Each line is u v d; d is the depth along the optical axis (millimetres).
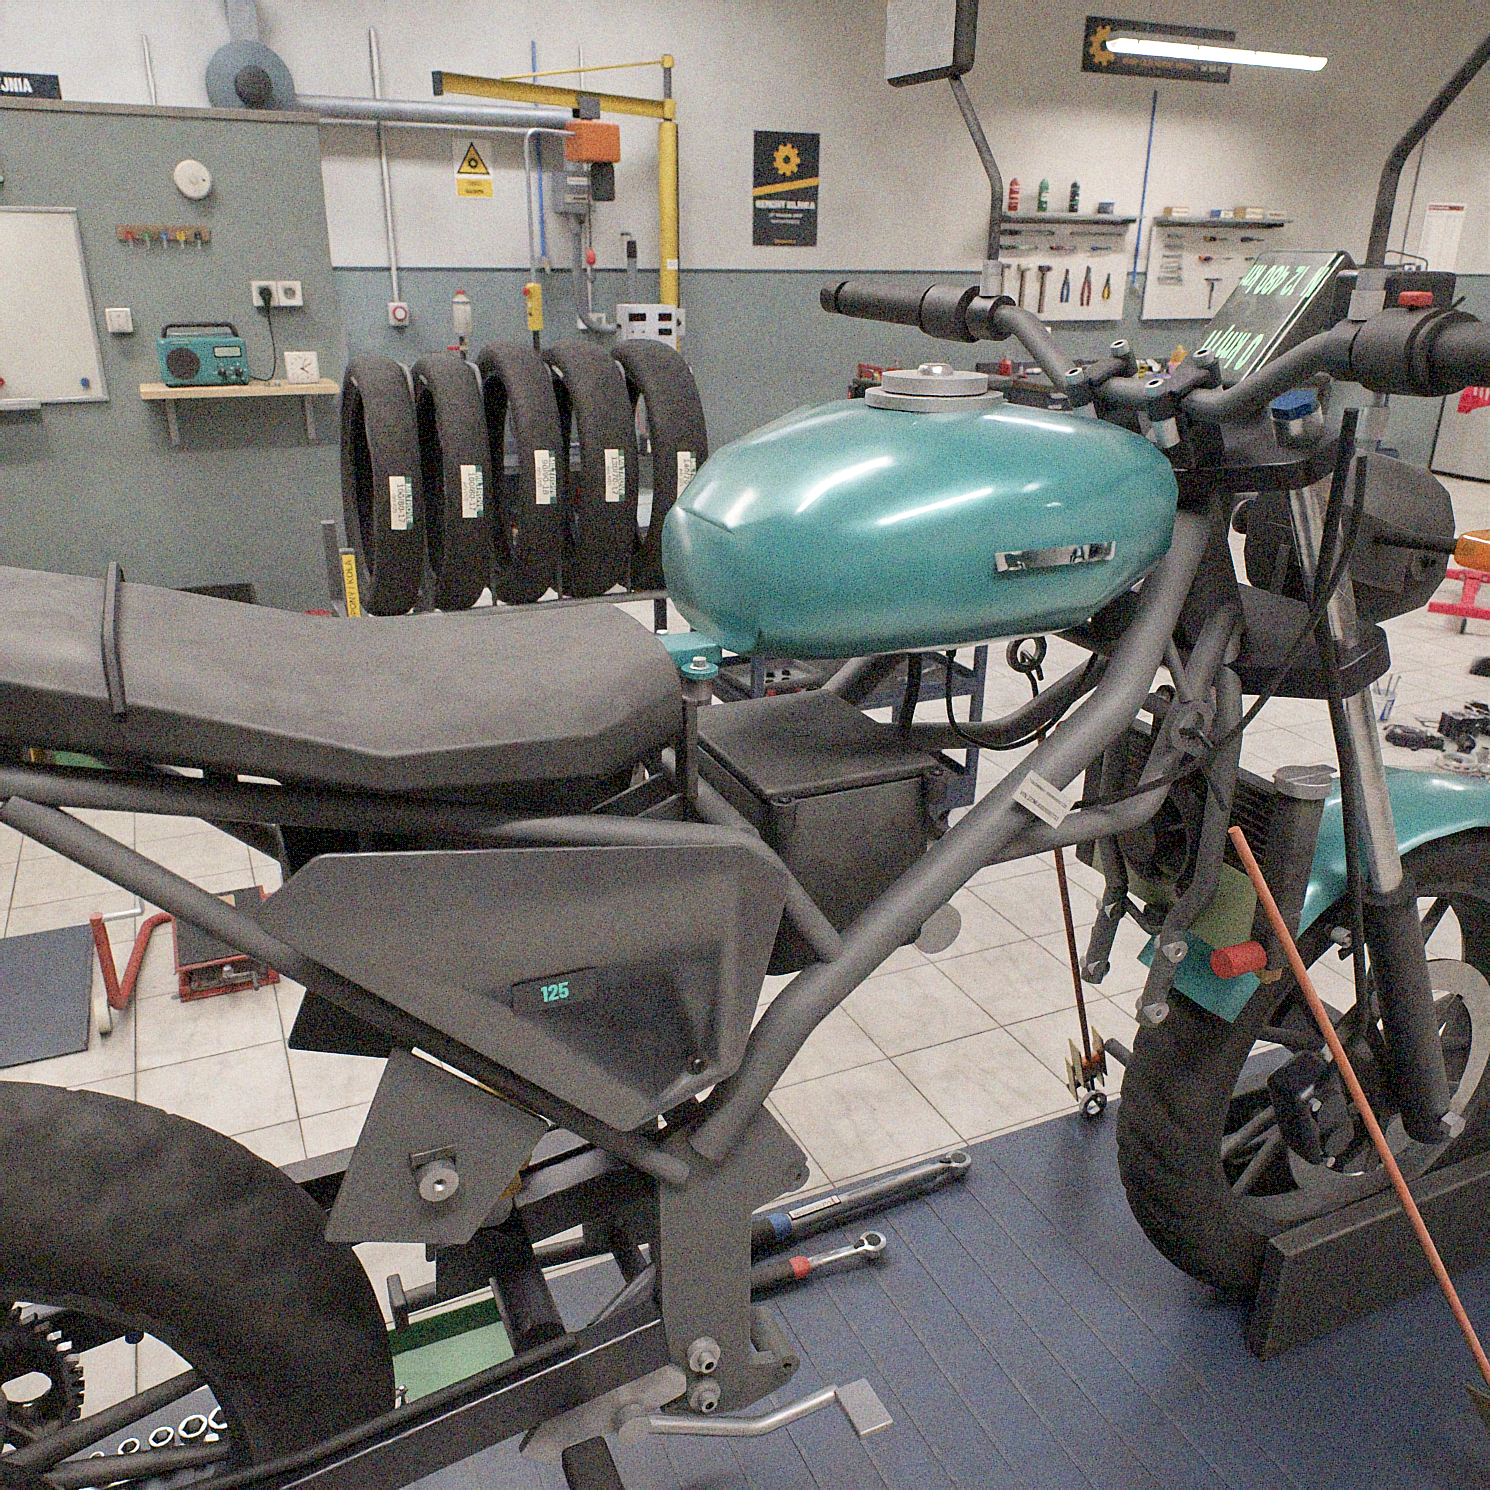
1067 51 7631
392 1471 823
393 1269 2167
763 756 870
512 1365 846
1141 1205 1273
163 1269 771
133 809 650
